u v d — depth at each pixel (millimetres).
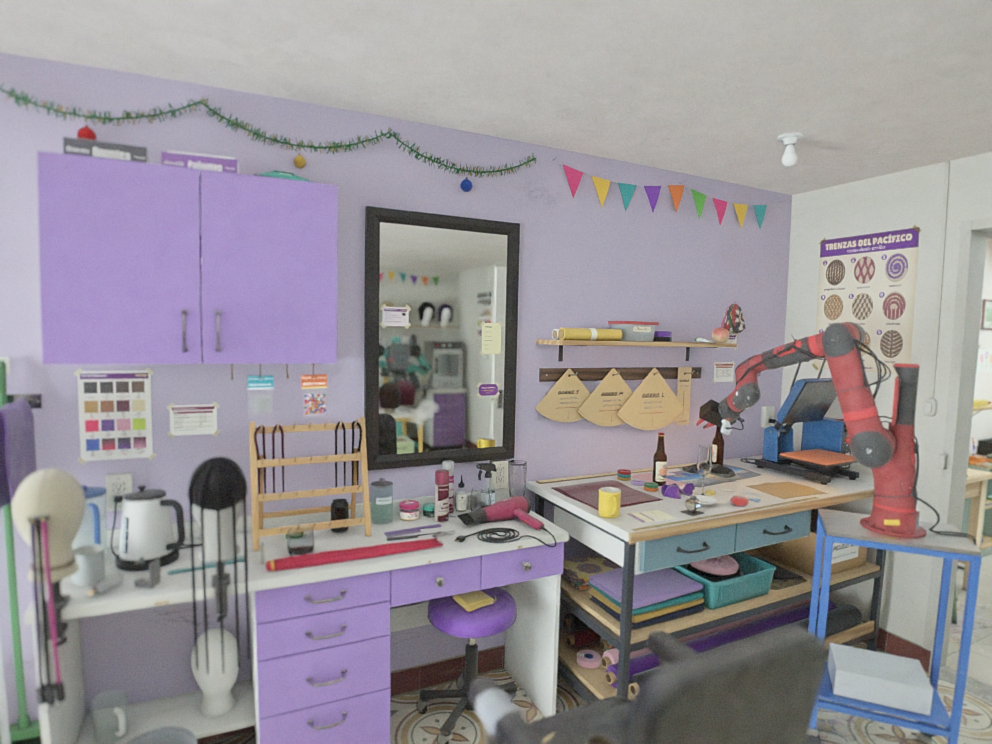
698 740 936
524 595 2382
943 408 2488
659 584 2173
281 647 1703
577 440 2649
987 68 1595
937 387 2509
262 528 2005
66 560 1420
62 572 1406
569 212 2531
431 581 1903
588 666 2310
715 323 2975
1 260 1671
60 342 1537
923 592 2564
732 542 2117
